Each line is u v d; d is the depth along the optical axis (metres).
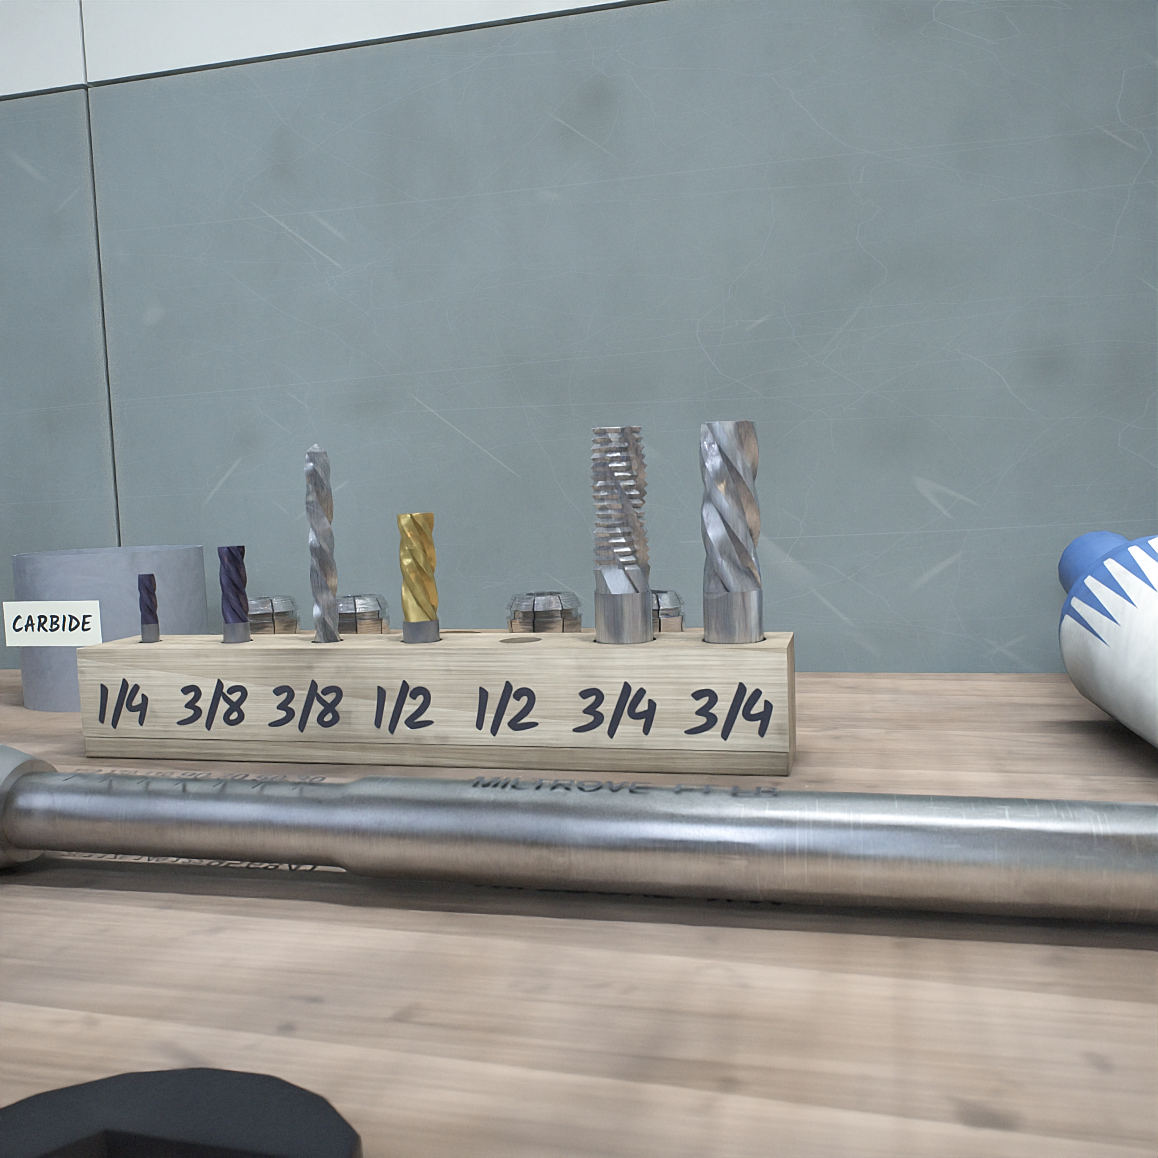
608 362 0.542
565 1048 0.177
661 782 0.334
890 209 0.503
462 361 0.561
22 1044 0.185
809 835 0.218
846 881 0.216
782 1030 0.180
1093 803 0.214
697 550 0.539
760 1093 0.161
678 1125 0.154
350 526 0.584
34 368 0.624
